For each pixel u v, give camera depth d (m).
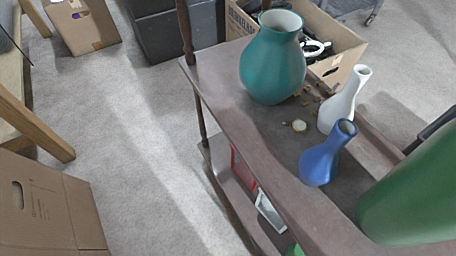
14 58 1.003
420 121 1.140
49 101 1.167
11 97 0.691
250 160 0.408
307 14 1.116
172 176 0.947
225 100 0.489
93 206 0.844
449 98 1.238
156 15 1.120
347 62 0.934
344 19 1.446
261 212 0.746
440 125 0.974
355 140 0.437
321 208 0.361
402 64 1.397
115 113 1.131
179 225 0.837
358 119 0.466
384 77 1.324
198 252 0.786
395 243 0.296
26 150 0.999
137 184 0.923
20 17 1.215
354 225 0.347
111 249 0.784
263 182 0.385
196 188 0.920
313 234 0.338
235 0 1.136
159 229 0.827
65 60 1.355
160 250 0.787
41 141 0.826
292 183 0.385
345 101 0.372
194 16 1.240
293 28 0.392
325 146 0.306
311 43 1.015
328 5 1.525
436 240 0.239
